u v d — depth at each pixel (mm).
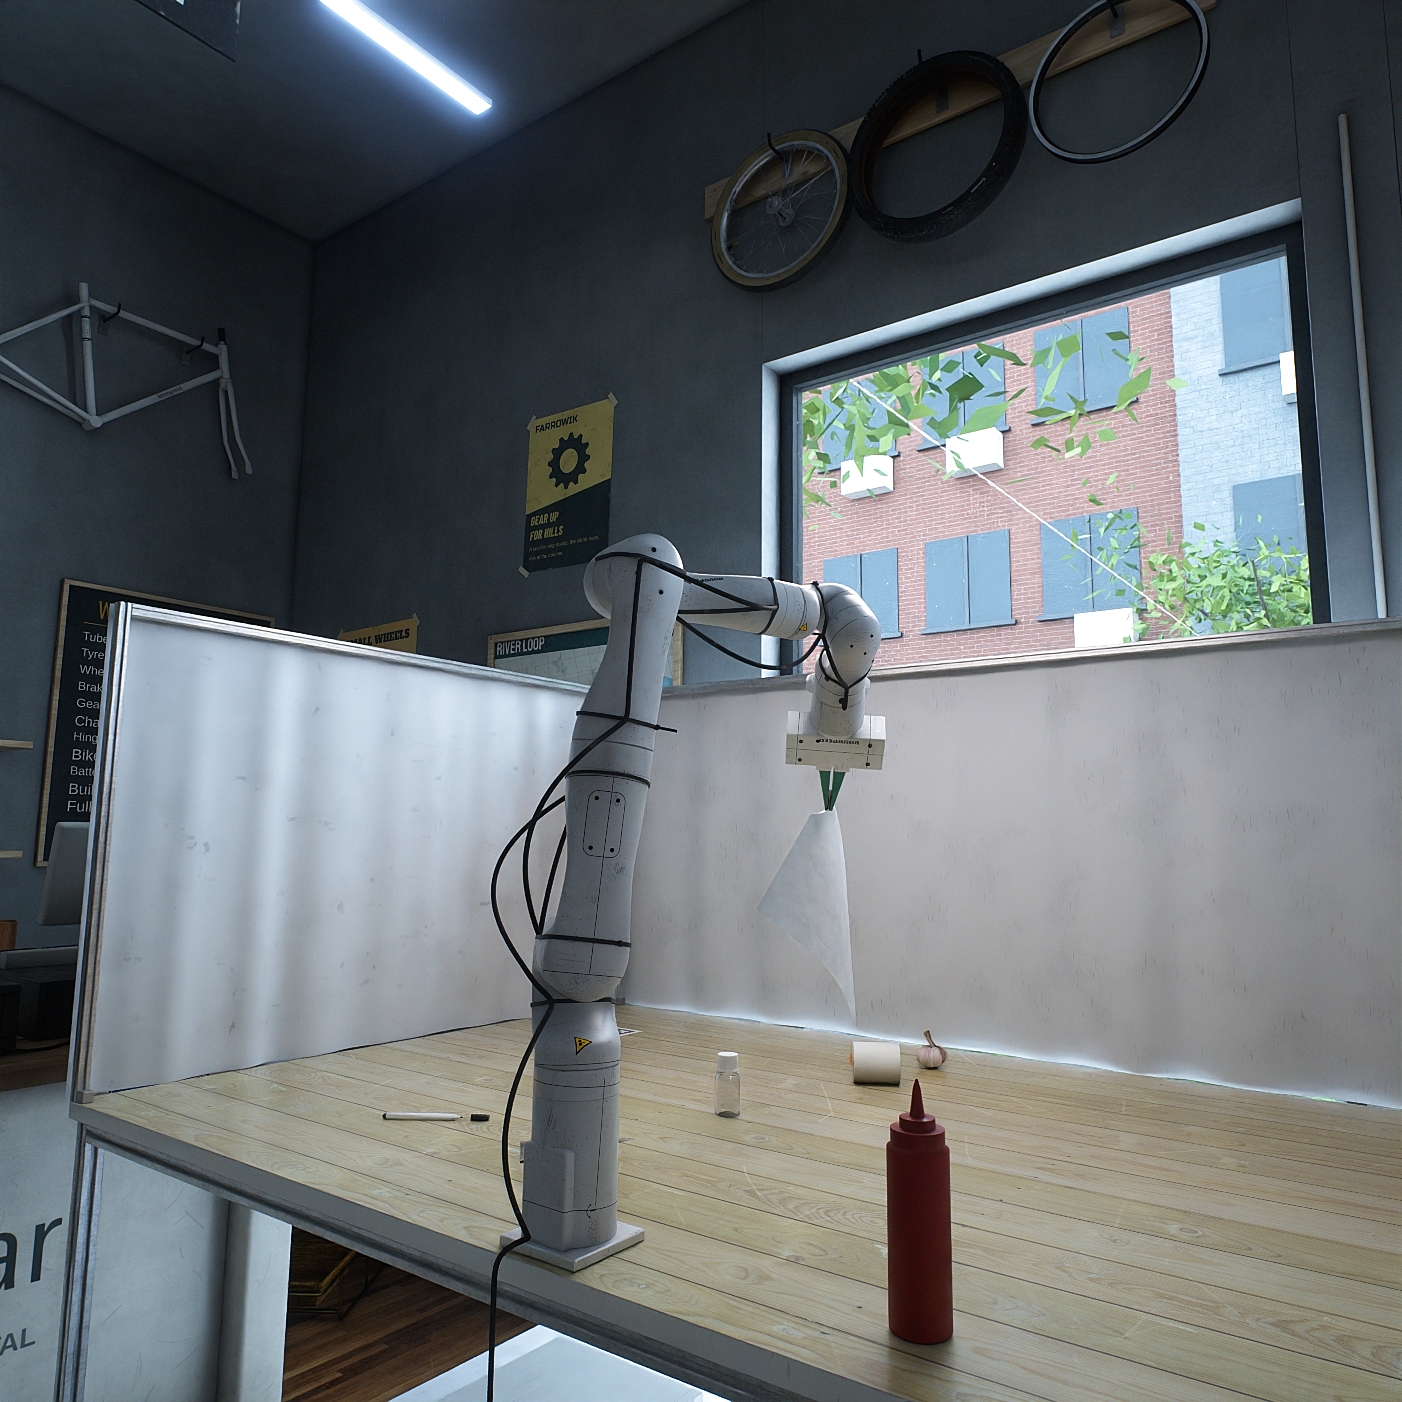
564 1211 1045
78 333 3931
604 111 3718
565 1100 1068
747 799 2527
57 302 3879
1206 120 2457
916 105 2917
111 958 1729
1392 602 2123
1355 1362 861
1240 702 1898
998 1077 1883
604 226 3648
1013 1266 1047
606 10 3412
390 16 3448
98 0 3396
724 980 2499
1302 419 2351
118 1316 1875
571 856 1100
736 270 3163
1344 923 1771
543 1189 1064
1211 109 2453
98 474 3952
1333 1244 1115
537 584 3639
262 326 4548
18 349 3761
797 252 3131
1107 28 2609
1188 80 2493
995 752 2166
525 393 3795
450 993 2286
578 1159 1061
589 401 3591
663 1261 1049
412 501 4123
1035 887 2080
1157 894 1945
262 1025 1927
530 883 2479
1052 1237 1125
